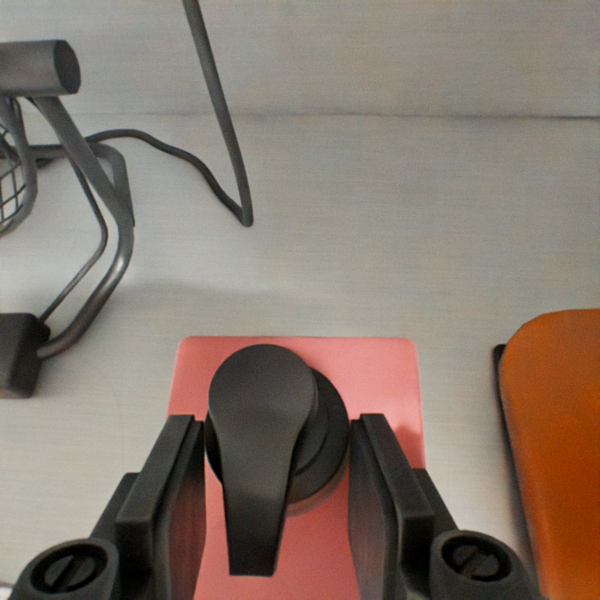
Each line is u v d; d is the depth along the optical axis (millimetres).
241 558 85
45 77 204
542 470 233
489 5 308
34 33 347
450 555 73
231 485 89
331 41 336
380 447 95
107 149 362
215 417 93
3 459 276
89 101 395
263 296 316
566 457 235
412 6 312
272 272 324
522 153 361
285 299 314
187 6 197
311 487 110
